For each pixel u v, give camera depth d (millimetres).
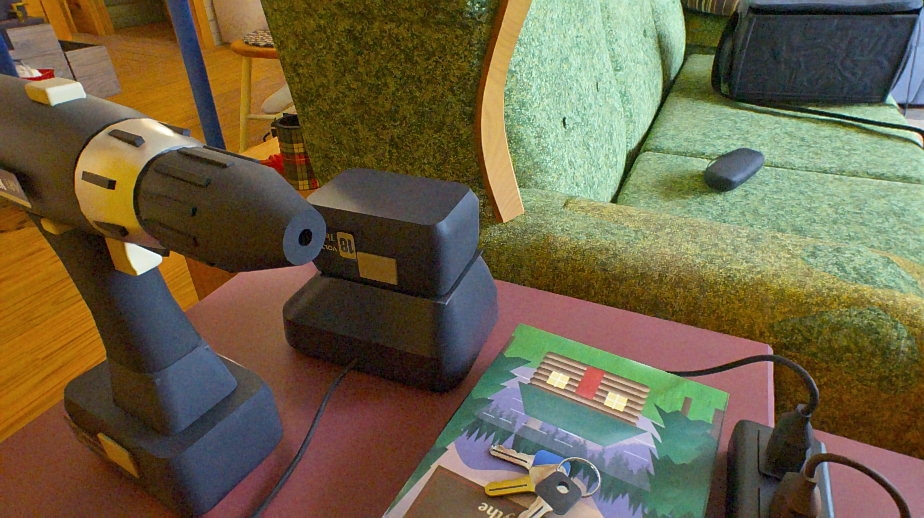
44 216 271
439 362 418
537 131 741
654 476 340
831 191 992
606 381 405
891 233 863
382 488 371
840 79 1347
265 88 3308
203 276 1127
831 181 1035
